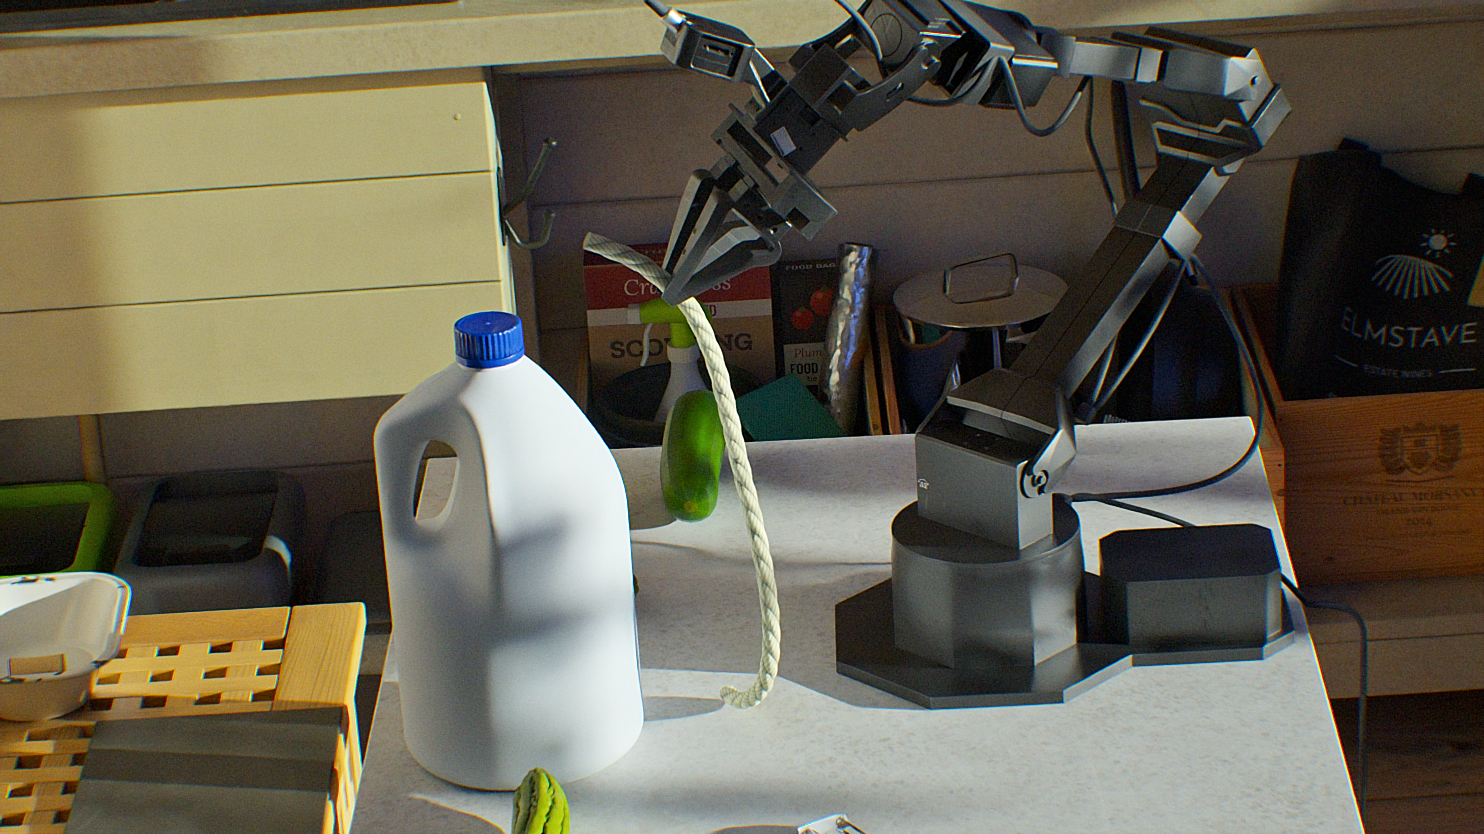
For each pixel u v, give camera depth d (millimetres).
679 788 2437
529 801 2357
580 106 4161
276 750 3089
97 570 3995
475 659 2403
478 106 3583
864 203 4209
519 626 2392
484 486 2370
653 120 4169
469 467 2386
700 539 2779
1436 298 4138
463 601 2398
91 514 4091
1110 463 2858
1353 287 4115
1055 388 2550
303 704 3174
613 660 2437
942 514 2576
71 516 4090
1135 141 4186
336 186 3610
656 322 4030
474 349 2384
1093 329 2577
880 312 4216
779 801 2413
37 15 3599
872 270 4131
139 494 4324
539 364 4189
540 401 2393
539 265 4230
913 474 2861
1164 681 2531
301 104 3579
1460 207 4176
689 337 4035
